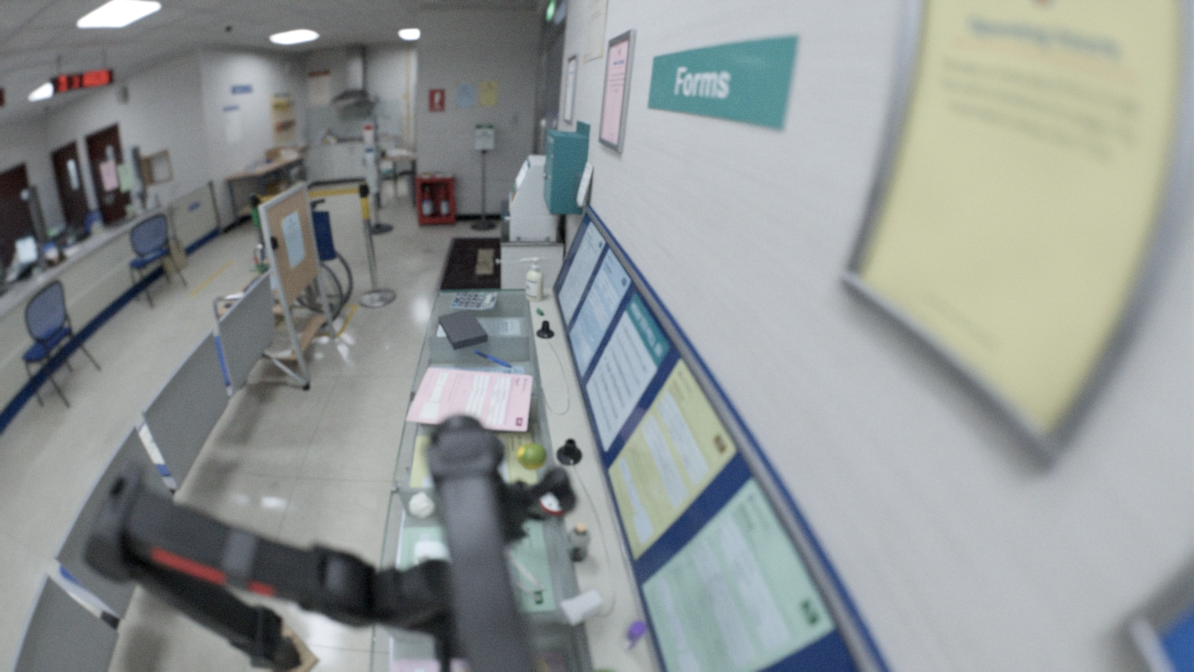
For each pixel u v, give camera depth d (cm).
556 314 139.9
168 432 91.8
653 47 75.1
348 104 658.9
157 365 198.7
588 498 77.5
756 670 34.1
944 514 21.3
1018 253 16.0
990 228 17.9
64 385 150.3
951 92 18.6
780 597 35.9
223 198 424.4
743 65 45.3
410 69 653.6
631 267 94.2
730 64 48.2
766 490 42.5
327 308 245.1
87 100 245.8
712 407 57.2
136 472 20.5
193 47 289.7
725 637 40.2
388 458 178.8
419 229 465.1
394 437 190.9
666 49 68.8
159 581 20.9
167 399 91.7
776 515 40.9
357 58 593.7
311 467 164.7
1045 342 14.3
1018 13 10.9
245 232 443.4
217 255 372.5
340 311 262.5
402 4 349.4
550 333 127.1
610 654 50.7
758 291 48.2
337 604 28.7
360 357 243.2
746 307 51.0
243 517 131.6
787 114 38.9
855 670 24.3
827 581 31.1
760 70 42.0
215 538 23.7
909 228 25.2
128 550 17.9
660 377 72.3
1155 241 6.1
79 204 322.0
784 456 42.6
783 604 35.2
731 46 47.1
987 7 13.0
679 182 69.2
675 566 53.6
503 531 29.5
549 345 123.3
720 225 56.5
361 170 688.9
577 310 123.0
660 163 77.1
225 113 389.0
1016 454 16.1
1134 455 7.5
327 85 626.6
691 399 62.2
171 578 22.6
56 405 133.2
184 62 294.9
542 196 179.1
